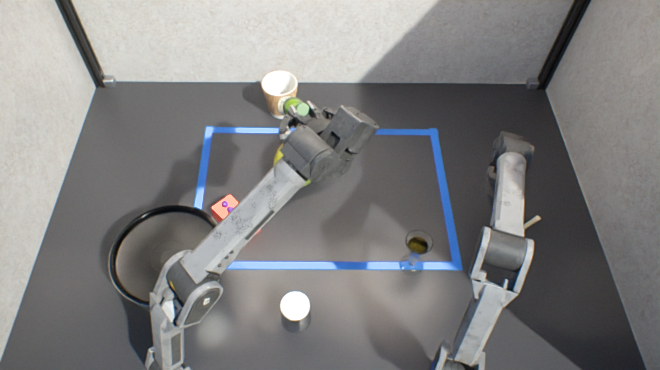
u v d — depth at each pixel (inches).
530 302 47.50
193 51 59.91
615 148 48.79
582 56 54.87
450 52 60.13
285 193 30.42
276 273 48.94
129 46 59.28
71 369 43.64
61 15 54.44
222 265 31.09
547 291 48.15
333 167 31.36
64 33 55.11
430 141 58.58
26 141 47.91
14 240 46.05
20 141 46.94
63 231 51.36
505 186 37.21
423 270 49.27
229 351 44.64
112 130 59.07
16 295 46.38
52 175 52.68
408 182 55.23
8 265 45.16
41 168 50.56
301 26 57.08
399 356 44.53
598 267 49.63
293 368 43.86
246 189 54.51
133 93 62.52
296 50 59.83
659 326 42.49
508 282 33.72
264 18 56.20
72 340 45.06
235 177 55.40
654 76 43.22
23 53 47.38
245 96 62.41
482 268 49.45
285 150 30.47
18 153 46.63
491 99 62.51
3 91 44.35
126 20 56.36
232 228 30.61
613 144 49.12
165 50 59.77
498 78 63.49
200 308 31.27
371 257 50.02
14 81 45.97
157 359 36.25
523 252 32.79
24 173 47.60
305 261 49.70
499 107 61.75
